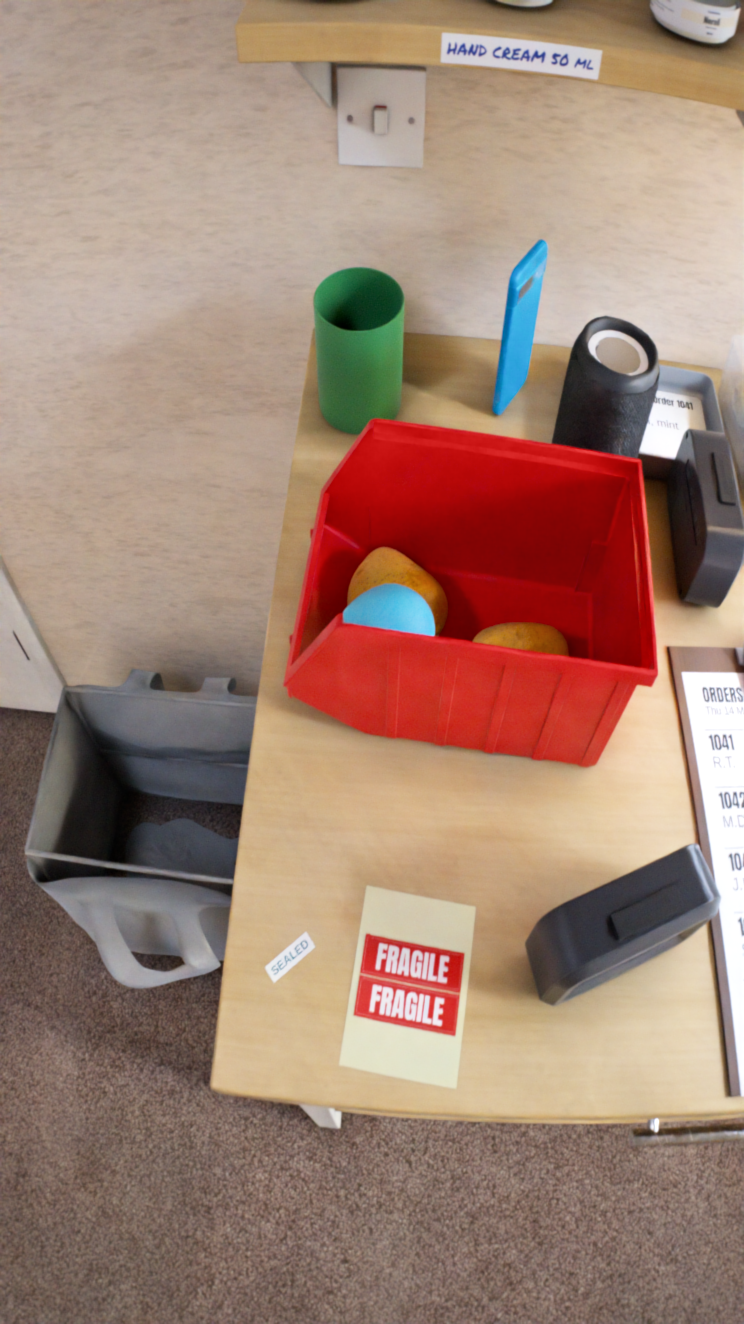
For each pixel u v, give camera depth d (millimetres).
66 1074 1275
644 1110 474
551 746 573
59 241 768
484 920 540
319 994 517
